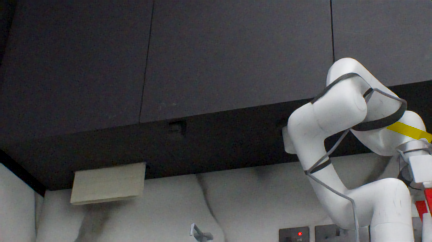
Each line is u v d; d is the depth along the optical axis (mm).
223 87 1808
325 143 1927
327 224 1889
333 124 1361
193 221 2035
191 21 1974
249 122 1854
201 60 1883
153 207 2108
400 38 1702
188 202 2076
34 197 2217
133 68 1954
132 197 2054
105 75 1976
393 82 1642
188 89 1845
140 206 2126
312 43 1786
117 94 1922
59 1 2219
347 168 1958
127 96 1905
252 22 1894
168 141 1962
